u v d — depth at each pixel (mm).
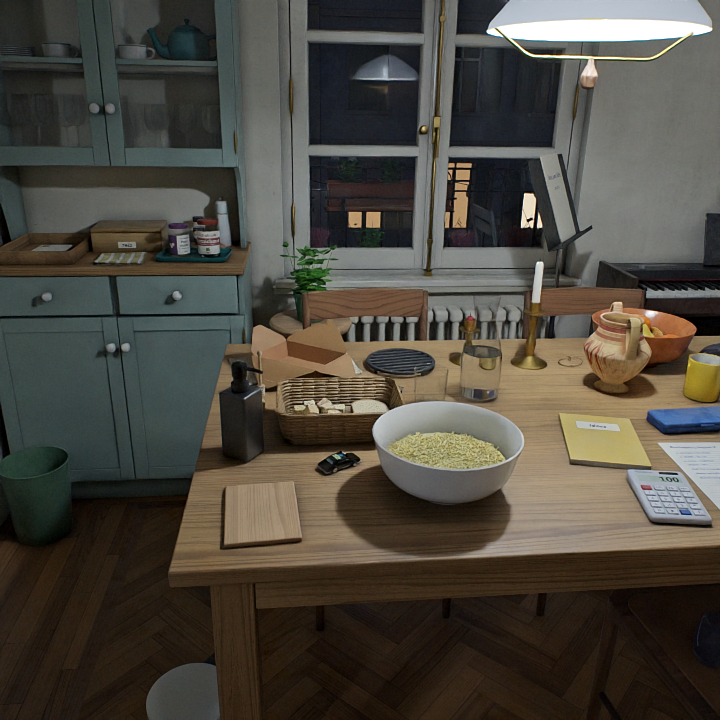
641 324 1563
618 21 1366
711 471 1281
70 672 1753
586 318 2918
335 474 1248
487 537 1074
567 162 2732
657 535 1087
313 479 1230
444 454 1207
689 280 2713
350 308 2053
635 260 2846
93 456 2424
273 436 1385
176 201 2545
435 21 2490
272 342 1761
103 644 1845
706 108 2651
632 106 2620
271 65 2441
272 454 1314
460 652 1840
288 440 1344
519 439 1165
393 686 1729
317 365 1747
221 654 1105
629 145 2672
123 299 2233
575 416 1474
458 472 1053
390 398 1484
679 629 1302
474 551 1040
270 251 2679
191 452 2458
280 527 1074
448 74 2568
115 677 1740
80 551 2221
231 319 2292
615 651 1853
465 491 1078
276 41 2415
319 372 1628
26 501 2164
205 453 1313
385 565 1014
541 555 1037
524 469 1277
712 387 1563
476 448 1226
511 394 1608
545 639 1891
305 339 1782
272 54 2428
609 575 1129
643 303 2103
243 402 1233
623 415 1509
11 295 2191
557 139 2695
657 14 1066
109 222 2481
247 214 2619
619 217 2773
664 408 1548
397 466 1097
